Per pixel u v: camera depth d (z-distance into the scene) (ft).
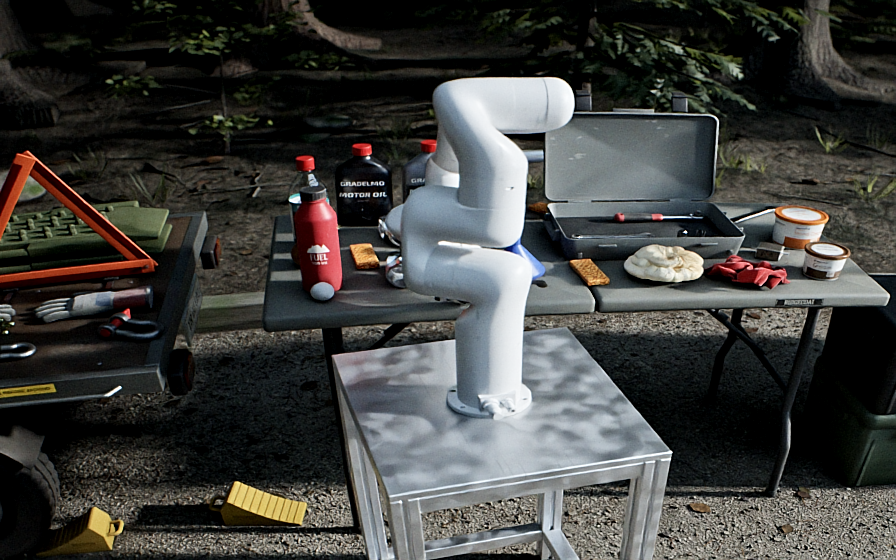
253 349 9.307
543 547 7.074
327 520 7.404
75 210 5.959
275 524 7.272
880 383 7.497
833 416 8.350
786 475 8.472
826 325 10.860
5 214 5.749
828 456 8.608
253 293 9.578
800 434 9.009
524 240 6.611
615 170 6.743
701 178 6.951
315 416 8.492
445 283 4.234
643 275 6.111
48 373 5.461
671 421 8.961
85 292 6.196
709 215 7.075
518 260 4.236
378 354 5.214
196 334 9.475
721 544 7.637
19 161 5.479
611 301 5.994
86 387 5.506
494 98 3.662
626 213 6.785
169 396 8.540
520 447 4.648
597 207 6.836
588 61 12.815
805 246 6.441
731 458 8.590
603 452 4.681
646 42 12.922
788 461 8.643
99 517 6.790
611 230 6.670
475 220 3.957
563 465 4.568
